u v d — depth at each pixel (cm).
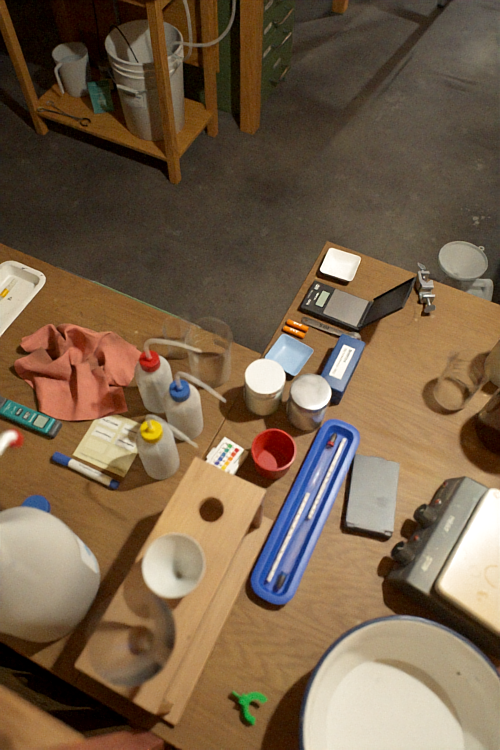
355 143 272.2
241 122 271.6
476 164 265.9
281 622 86.6
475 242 242.2
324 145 271.3
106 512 94.6
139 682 67.5
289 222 246.8
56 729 48.7
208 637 84.4
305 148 270.1
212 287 229.1
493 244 241.8
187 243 240.4
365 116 282.0
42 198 252.4
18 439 62.2
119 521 93.9
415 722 80.2
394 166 264.7
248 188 256.7
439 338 112.1
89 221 245.9
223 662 83.8
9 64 299.9
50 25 317.8
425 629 77.4
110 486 95.8
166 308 223.8
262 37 244.0
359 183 258.9
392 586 89.3
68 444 100.4
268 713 80.7
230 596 87.2
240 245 240.1
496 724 75.1
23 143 269.9
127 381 105.5
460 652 77.1
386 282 118.8
